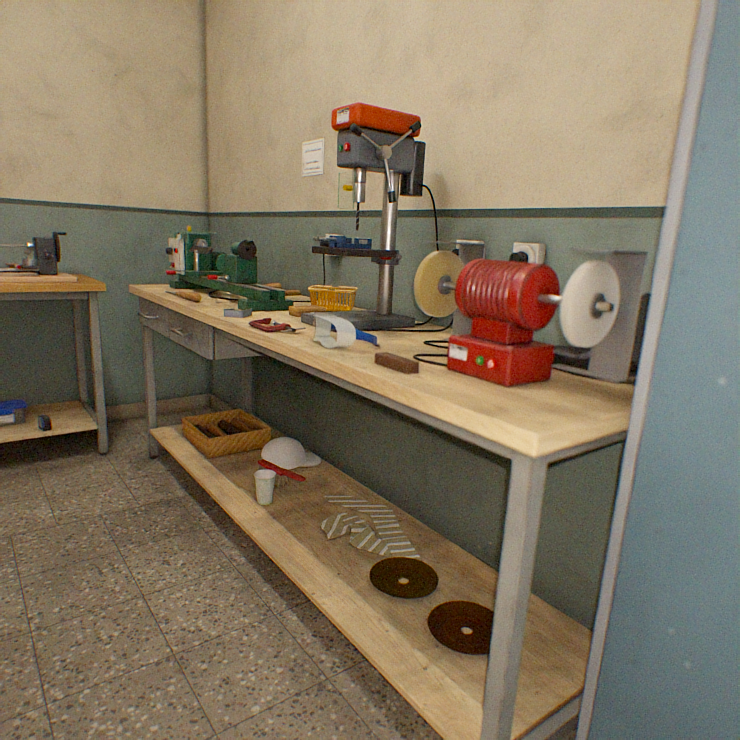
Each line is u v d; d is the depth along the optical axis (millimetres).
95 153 2915
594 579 1465
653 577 848
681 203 762
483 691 1224
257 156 2746
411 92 1827
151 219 3150
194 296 2054
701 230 744
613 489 1394
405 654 1322
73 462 2669
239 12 2740
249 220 2893
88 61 2808
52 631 1561
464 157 1673
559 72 1394
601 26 1296
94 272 3038
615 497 1392
